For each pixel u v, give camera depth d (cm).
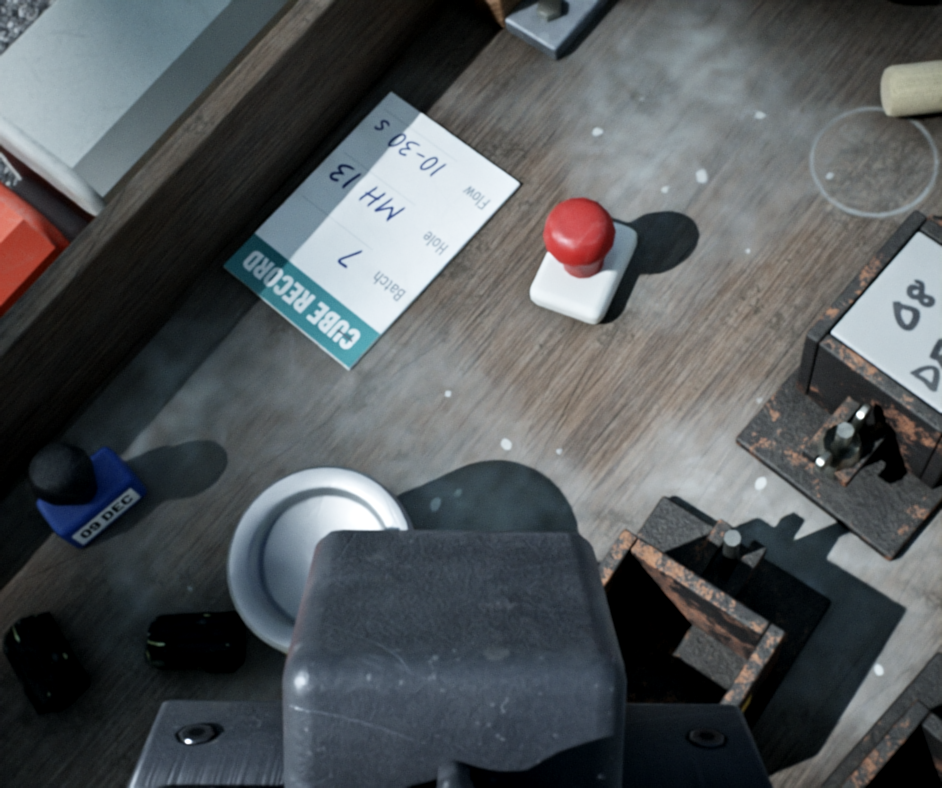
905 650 68.7
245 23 99.7
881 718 67.0
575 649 12.8
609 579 64.2
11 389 73.7
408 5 82.9
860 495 71.0
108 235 73.2
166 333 80.9
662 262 78.1
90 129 96.7
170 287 80.0
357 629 13.2
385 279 79.9
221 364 79.7
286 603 65.8
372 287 79.8
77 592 75.9
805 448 68.3
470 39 85.4
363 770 12.8
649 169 80.4
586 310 76.1
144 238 75.4
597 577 14.7
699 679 68.8
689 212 79.0
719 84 81.8
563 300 76.5
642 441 74.5
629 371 76.0
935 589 69.5
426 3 84.4
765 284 76.8
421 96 84.4
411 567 14.6
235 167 78.3
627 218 79.4
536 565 14.8
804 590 69.6
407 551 15.1
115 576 75.9
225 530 76.0
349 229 81.4
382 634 13.1
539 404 76.1
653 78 82.5
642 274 78.0
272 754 15.2
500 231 80.3
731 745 15.5
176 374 79.8
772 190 78.8
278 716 16.0
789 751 67.7
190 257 79.9
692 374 75.5
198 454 77.8
